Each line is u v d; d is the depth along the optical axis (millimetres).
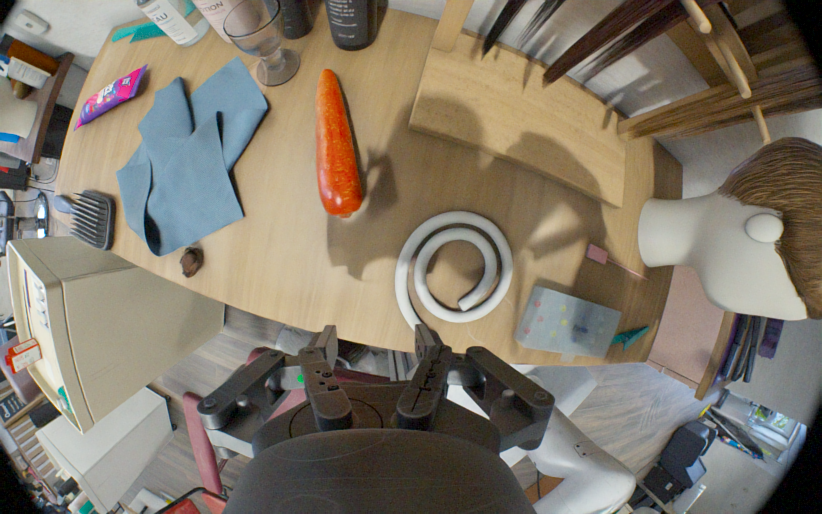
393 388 93
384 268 254
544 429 71
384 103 245
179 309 632
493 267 252
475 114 236
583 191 261
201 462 382
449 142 253
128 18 178
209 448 390
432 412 69
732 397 1638
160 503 927
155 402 861
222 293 239
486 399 100
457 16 172
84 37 161
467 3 153
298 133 239
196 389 1016
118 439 492
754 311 96
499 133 239
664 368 424
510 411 80
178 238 228
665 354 434
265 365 101
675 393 1442
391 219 252
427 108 231
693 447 1132
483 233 261
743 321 247
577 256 275
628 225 283
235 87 225
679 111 126
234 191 235
